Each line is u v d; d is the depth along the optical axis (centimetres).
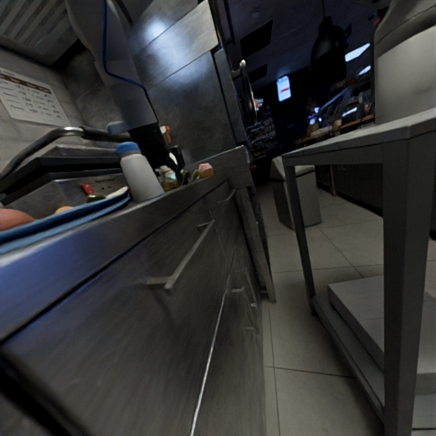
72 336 10.6
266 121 486.9
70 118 77.1
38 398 10.1
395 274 24.0
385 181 21.4
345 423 48.4
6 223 20.9
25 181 38.6
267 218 224.0
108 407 11.6
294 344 71.8
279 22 247.1
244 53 289.8
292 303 90.8
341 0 245.0
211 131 67.4
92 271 12.2
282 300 94.7
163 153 37.9
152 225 19.4
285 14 236.1
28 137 61.0
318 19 268.4
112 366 12.4
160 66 63.5
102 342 12.1
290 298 94.2
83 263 11.8
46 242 10.3
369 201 150.2
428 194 19.0
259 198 347.8
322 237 140.9
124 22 28.9
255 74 374.7
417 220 20.1
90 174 42.2
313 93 438.9
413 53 28.5
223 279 39.1
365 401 51.0
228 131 65.7
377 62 33.1
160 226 22.5
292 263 121.8
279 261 128.9
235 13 208.0
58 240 10.7
